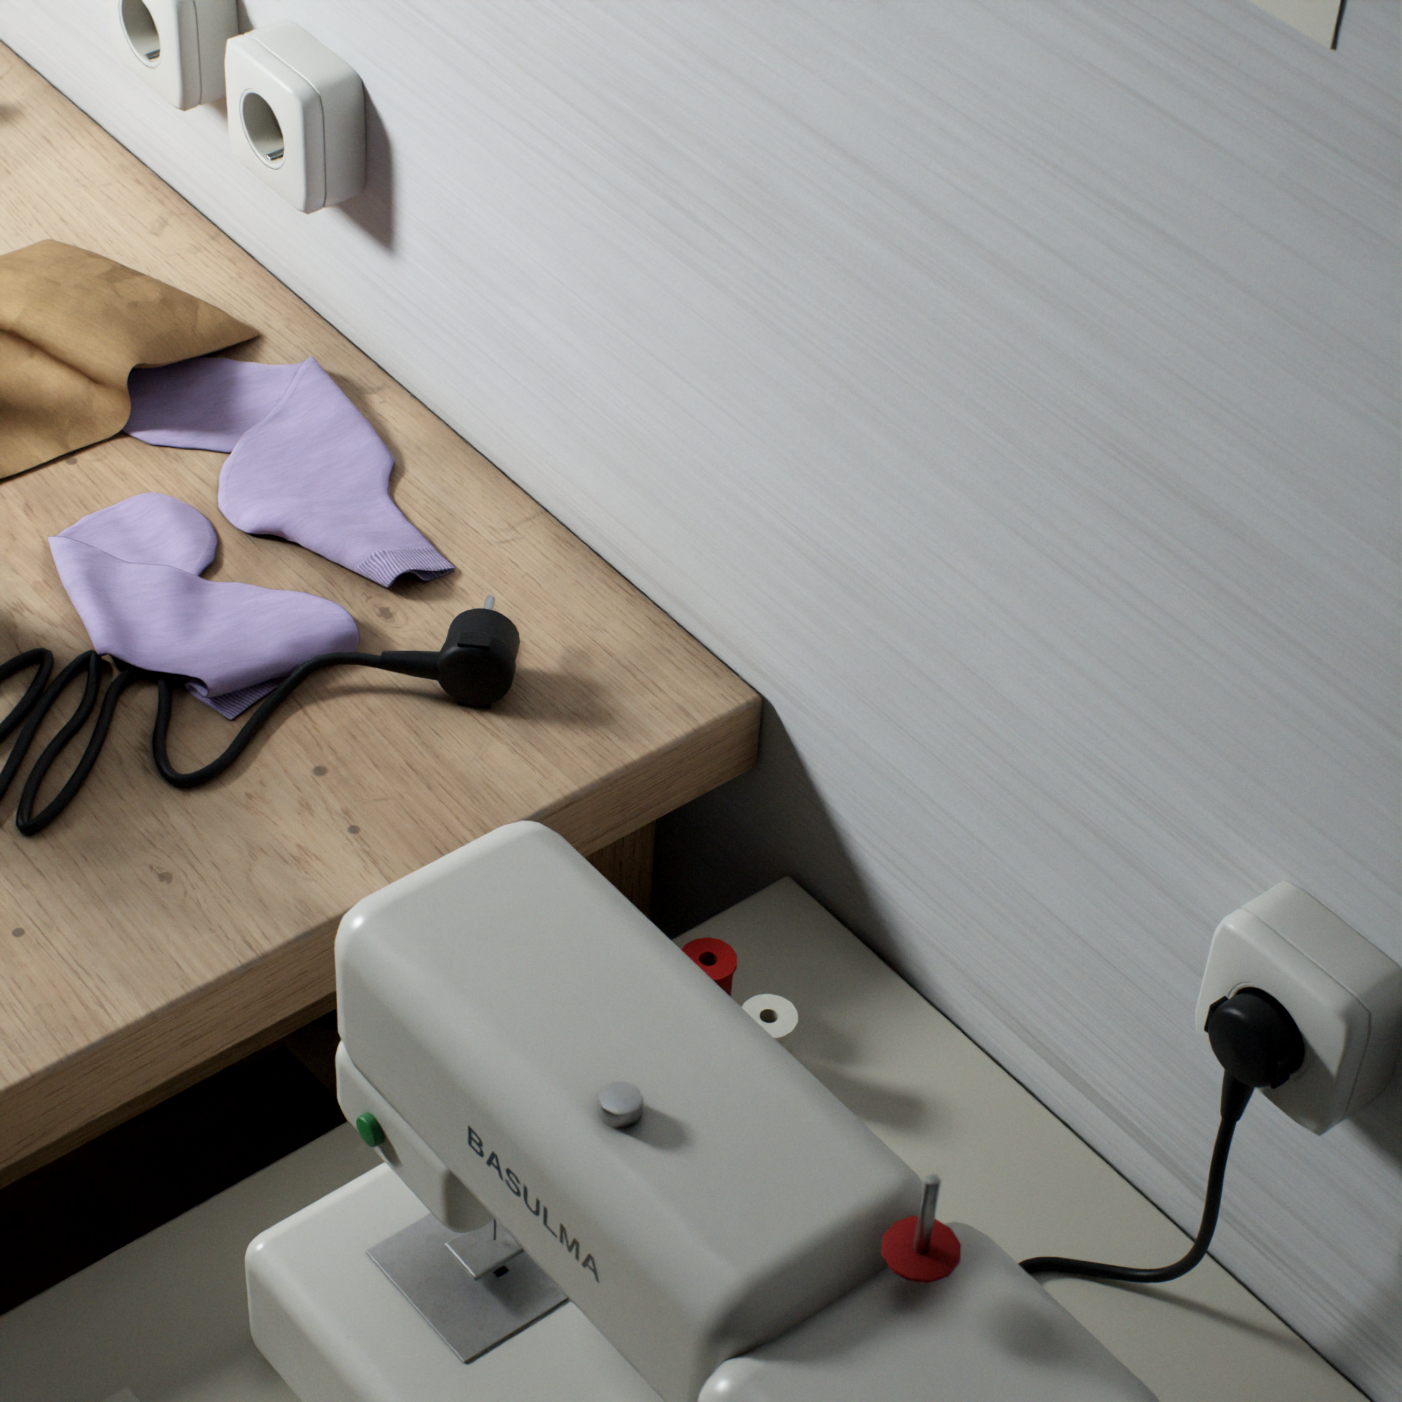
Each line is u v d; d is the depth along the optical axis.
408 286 1.674
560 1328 1.295
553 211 1.526
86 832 1.463
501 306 1.604
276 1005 1.438
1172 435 1.229
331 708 1.531
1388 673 1.187
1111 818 1.368
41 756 1.489
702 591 1.563
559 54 1.464
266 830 1.469
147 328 1.687
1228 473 1.212
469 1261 1.301
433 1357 1.282
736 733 1.555
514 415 1.641
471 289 1.621
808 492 1.450
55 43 1.900
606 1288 1.118
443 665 1.519
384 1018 1.179
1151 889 1.366
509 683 1.524
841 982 1.551
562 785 1.500
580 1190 1.107
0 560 1.599
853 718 1.501
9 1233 1.801
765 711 1.563
